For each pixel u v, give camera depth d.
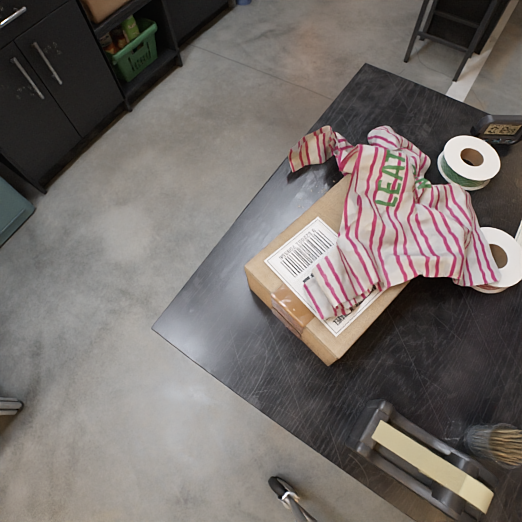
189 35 1.840
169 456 1.023
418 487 0.305
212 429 1.049
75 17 1.168
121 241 1.342
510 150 0.503
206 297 0.435
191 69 1.743
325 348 0.337
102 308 1.233
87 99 1.394
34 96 1.199
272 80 1.668
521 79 1.596
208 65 1.748
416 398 0.372
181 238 1.330
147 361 1.146
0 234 1.328
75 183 1.479
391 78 0.579
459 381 0.375
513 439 0.303
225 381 0.392
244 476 0.990
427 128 0.528
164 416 1.072
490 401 0.364
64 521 0.960
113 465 1.019
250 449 1.019
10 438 1.064
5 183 1.253
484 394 0.368
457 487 0.276
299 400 0.379
